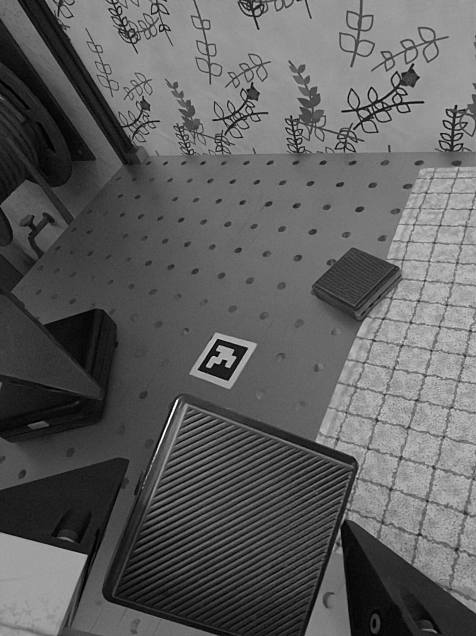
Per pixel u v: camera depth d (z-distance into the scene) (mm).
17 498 129
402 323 509
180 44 725
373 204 646
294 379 522
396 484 412
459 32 528
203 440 167
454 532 374
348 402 477
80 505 136
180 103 827
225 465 167
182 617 159
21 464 597
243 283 647
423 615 138
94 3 739
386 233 604
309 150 773
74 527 129
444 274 528
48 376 188
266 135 792
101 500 142
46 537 116
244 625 162
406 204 617
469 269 519
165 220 816
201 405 173
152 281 725
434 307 507
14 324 189
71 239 900
